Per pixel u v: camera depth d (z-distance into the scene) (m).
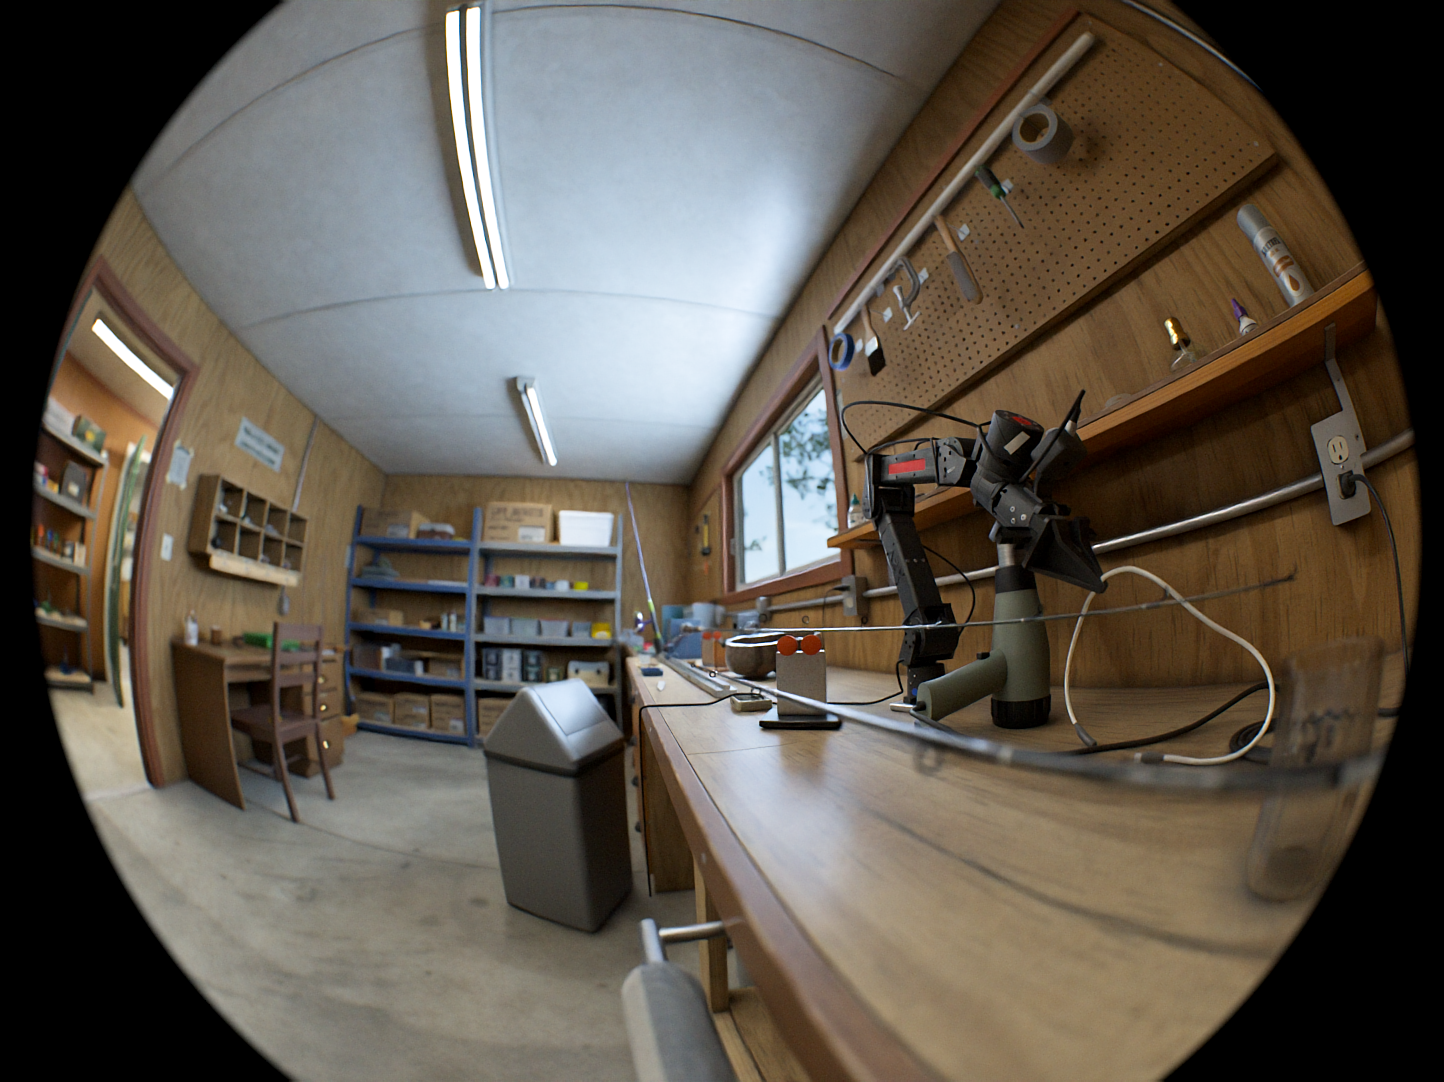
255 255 0.701
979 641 0.735
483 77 0.526
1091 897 0.091
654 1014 0.106
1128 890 0.080
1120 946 0.052
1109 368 0.446
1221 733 0.158
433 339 1.679
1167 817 0.113
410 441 2.733
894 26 0.455
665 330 1.876
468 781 2.021
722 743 0.467
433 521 3.357
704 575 3.156
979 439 0.428
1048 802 0.197
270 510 1.618
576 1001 0.577
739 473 2.679
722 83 0.710
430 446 2.869
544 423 2.643
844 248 1.246
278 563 1.591
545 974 0.660
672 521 3.994
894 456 0.652
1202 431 0.302
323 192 0.659
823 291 1.419
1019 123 0.375
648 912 1.055
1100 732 0.288
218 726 0.765
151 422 1.057
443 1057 0.230
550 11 0.391
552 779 1.024
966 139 0.577
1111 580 0.464
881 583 1.086
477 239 1.100
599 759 1.148
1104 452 0.444
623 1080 0.328
